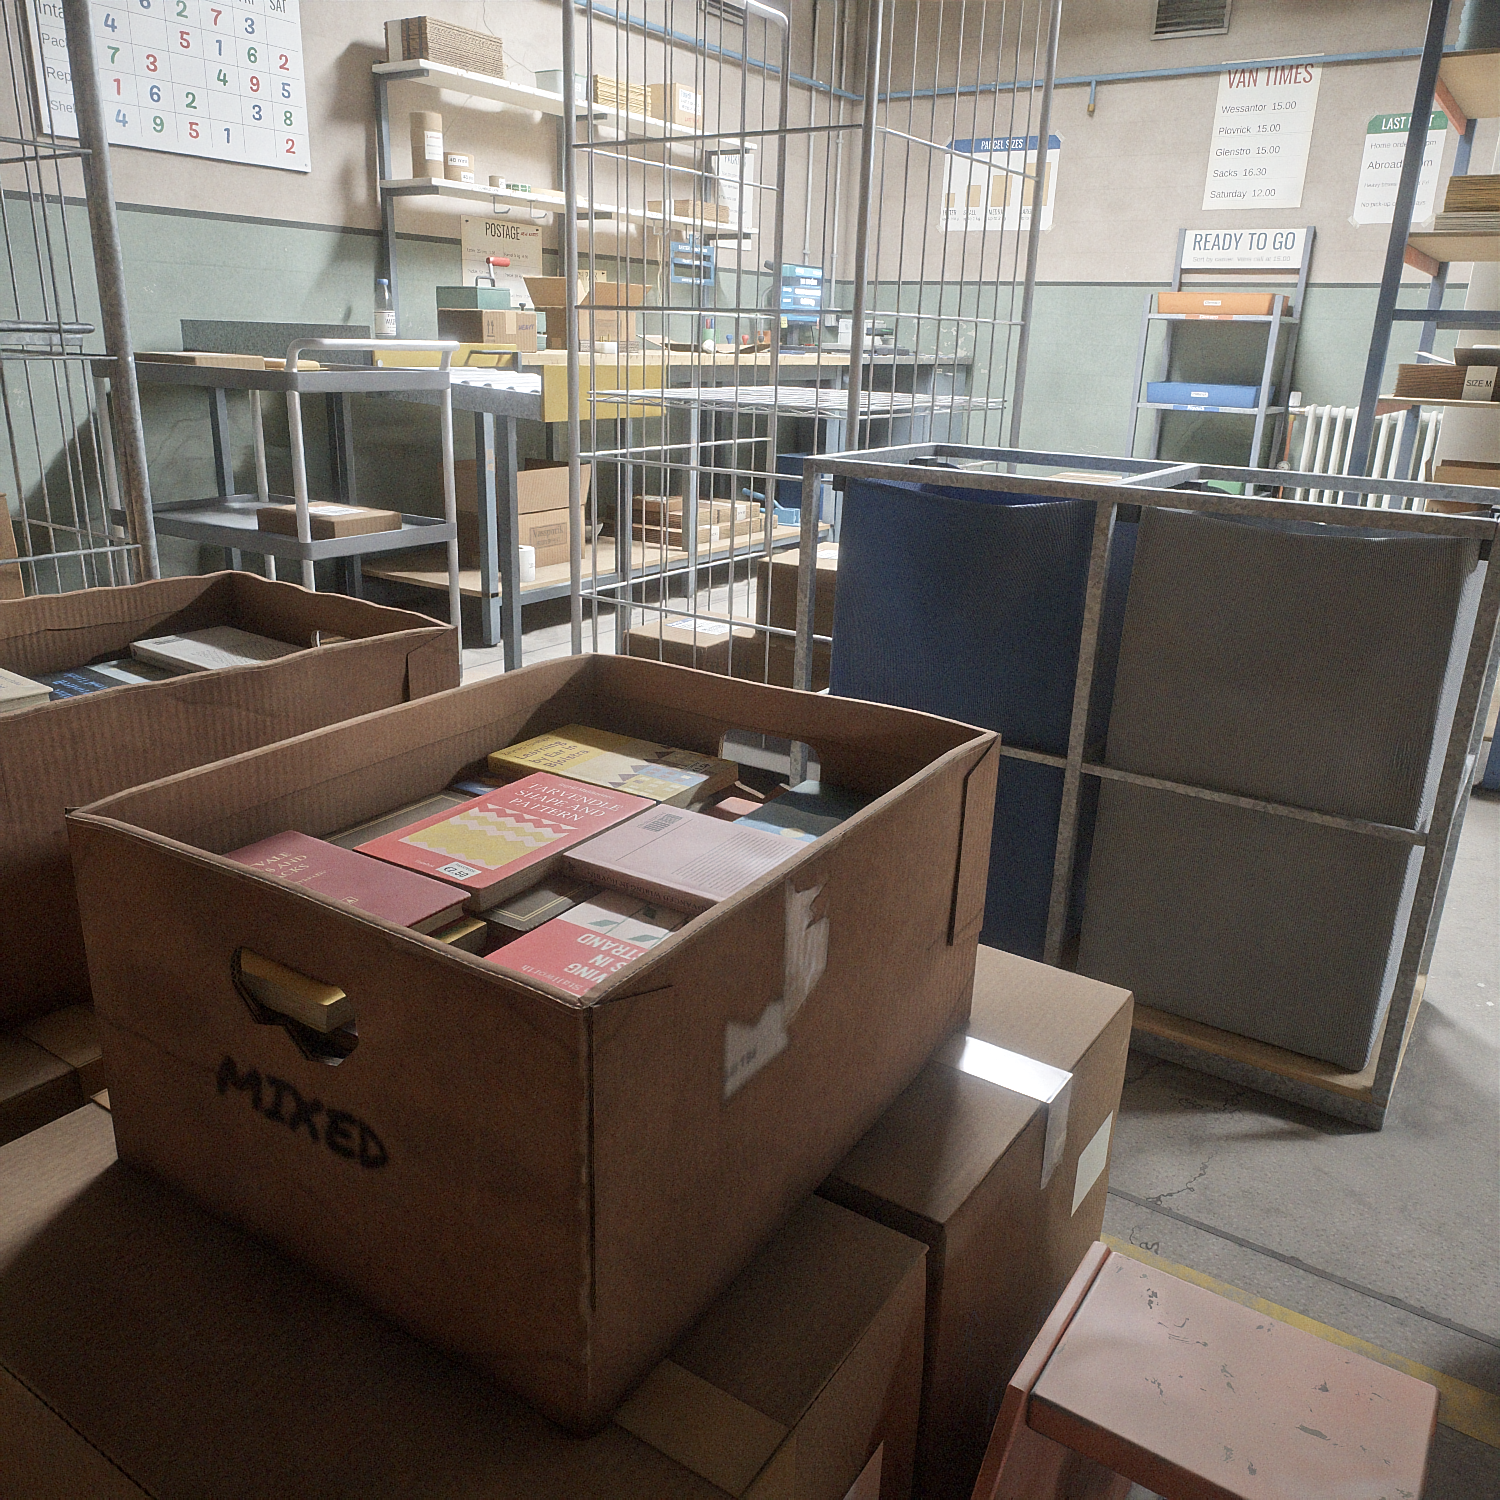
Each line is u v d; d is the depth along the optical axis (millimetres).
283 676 1076
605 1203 581
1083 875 2000
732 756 2583
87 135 1624
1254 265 5519
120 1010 756
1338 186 5301
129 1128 792
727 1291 719
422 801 957
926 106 6206
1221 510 1549
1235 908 1706
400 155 4192
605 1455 611
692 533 4696
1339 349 5450
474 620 4300
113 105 3380
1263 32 5316
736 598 4800
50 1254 730
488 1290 626
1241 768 1638
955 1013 983
